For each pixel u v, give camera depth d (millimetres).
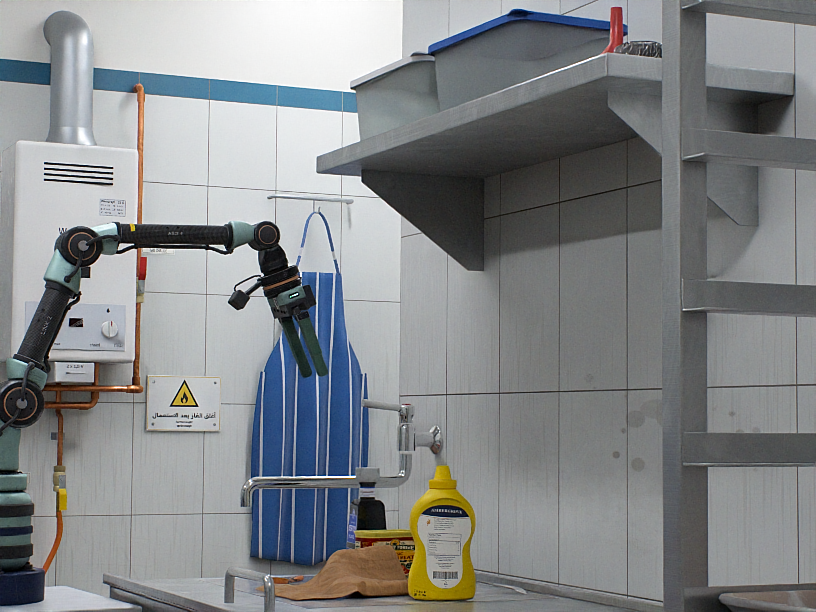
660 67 2174
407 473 3128
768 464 1257
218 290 4864
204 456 4819
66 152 4513
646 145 2571
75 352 4492
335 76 5051
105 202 4547
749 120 2321
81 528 4664
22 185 4460
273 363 4863
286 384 4852
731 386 2359
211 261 4860
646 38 2582
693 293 1271
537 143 2653
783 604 1182
